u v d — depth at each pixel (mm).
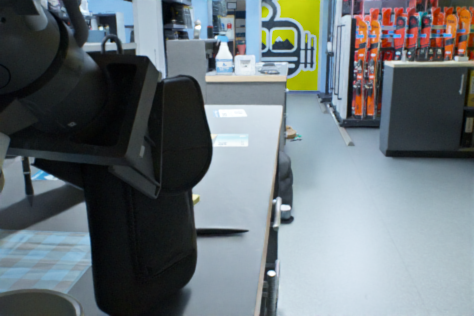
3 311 298
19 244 583
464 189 3385
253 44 8985
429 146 4182
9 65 219
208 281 491
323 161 4184
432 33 5430
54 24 239
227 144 1112
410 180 3609
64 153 285
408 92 4080
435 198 3206
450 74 4003
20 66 223
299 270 2243
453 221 2808
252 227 628
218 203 721
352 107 6179
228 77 3116
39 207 712
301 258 2363
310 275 2194
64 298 292
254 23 8882
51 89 244
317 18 9060
